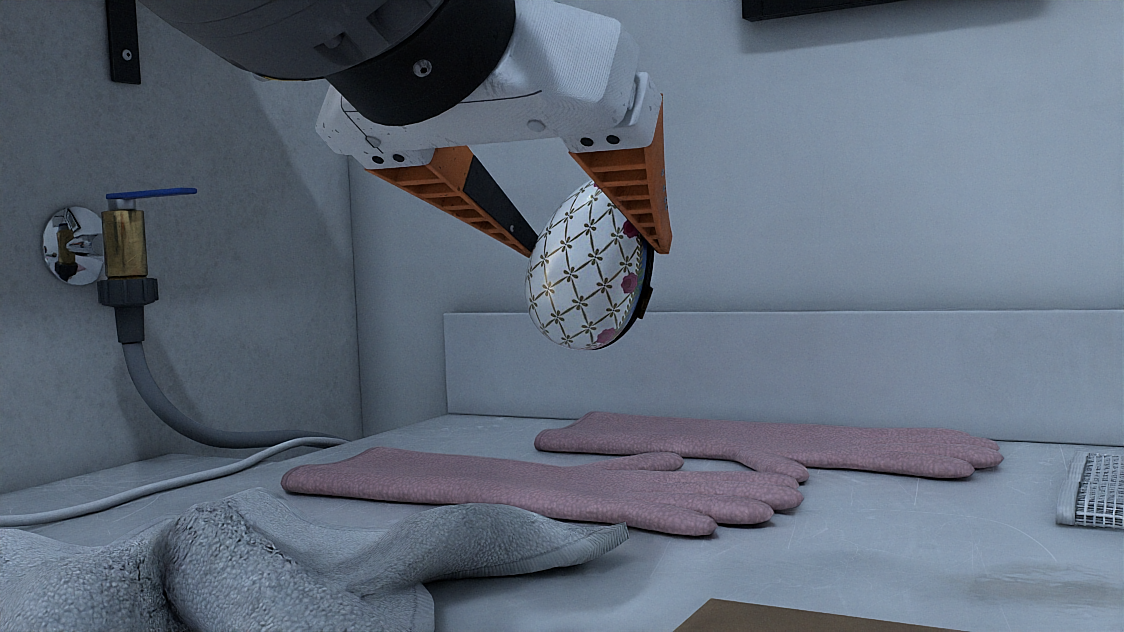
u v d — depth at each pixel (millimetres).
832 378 791
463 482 618
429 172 409
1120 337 699
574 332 431
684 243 857
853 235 793
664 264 866
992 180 745
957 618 410
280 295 930
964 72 747
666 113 855
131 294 716
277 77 295
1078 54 713
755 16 794
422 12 287
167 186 823
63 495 689
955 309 760
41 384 729
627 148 355
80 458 755
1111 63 704
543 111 333
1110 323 701
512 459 745
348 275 1009
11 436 709
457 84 322
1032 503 572
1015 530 524
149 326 808
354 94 325
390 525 581
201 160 853
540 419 908
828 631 399
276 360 926
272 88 922
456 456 696
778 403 812
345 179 1006
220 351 870
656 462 673
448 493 614
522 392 919
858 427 745
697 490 588
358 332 1021
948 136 756
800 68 801
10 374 709
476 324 936
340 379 999
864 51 778
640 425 794
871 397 778
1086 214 719
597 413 835
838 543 514
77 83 754
